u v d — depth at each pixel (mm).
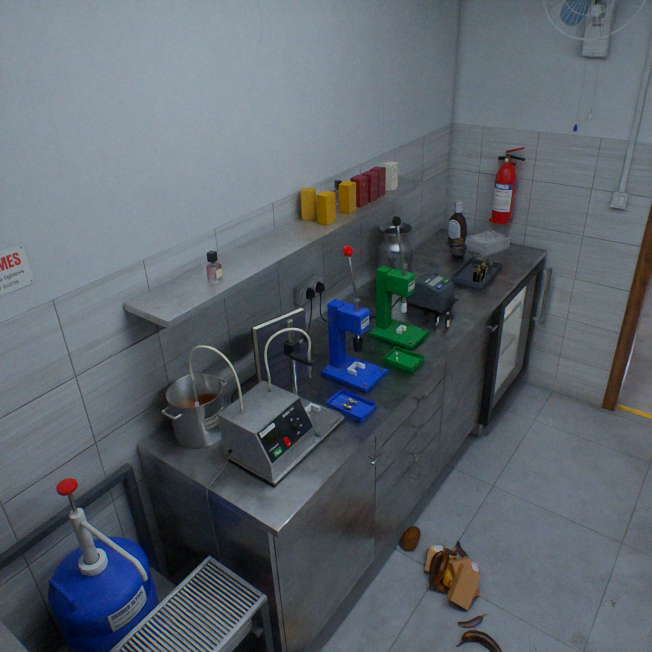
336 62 2262
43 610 1809
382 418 2000
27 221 1448
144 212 1723
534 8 2747
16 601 1719
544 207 3108
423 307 2662
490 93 3033
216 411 1883
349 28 2272
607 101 2723
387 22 2468
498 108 3040
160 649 1576
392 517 2425
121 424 1866
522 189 3140
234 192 2001
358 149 2543
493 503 2802
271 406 1804
